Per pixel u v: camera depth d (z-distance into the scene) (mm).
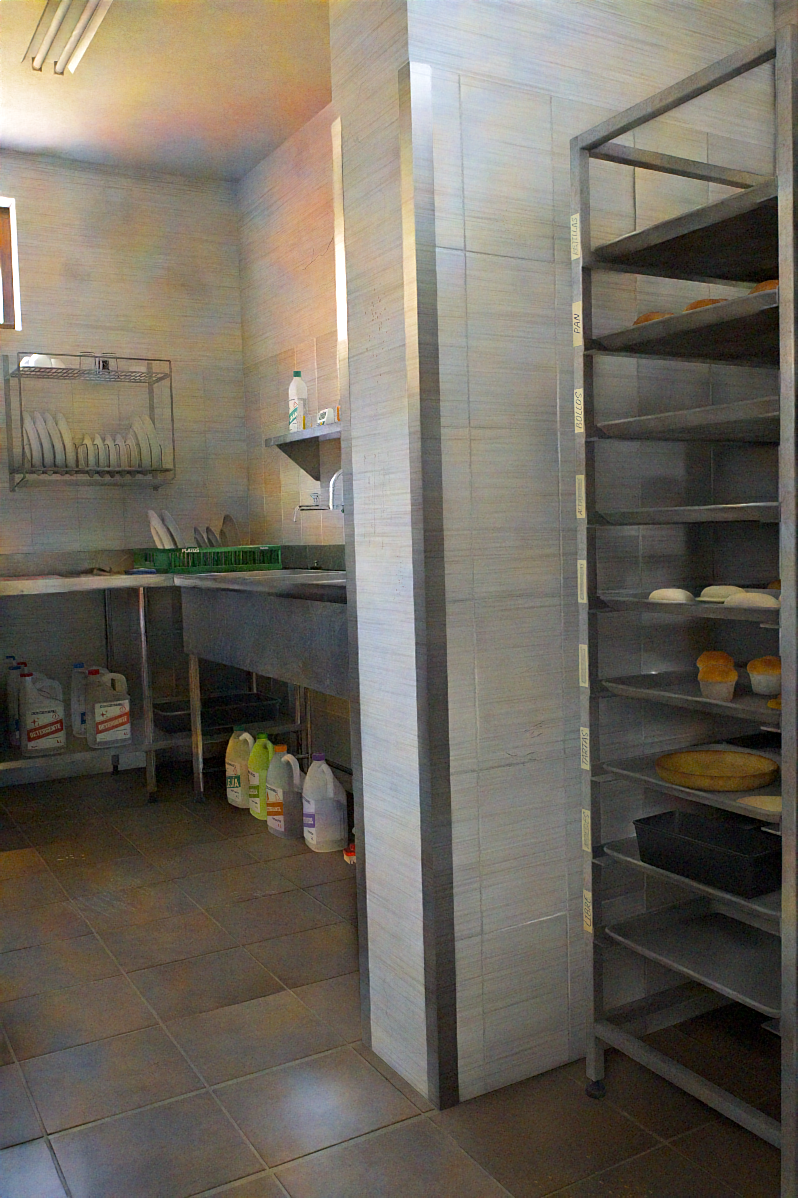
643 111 1611
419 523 1777
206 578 3662
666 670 2072
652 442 1860
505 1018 1907
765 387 2180
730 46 2091
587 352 1762
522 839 1907
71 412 4457
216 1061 2040
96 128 4089
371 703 1976
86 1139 1782
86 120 4006
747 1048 2025
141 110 3930
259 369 4675
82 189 4440
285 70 3629
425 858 1829
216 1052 2075
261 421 4691
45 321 4389
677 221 1581
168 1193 1628
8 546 4352
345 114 1923
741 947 1788
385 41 1780
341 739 4162
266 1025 2184
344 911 2830
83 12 3048
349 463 1992
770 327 1594
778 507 1434
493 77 1804
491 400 1828
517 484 1865
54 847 3496
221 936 2678
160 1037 2145
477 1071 1880
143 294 4594
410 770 1860
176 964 2511
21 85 3674
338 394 3999
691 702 1621
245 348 4813
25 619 4400
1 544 4338
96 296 4491
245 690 4922
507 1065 1914
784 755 1451
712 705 1582
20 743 3879
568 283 1902
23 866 3299
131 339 4577
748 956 1750
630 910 2054
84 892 3041
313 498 3947
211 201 4732
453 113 1761
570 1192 1603
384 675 1924
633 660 2026
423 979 1865
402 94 1739
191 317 4710
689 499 2083
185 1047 2099
